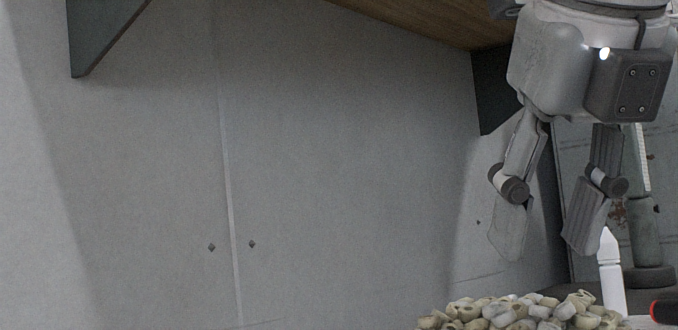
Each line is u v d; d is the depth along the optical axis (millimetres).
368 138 1031
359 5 1014
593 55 389
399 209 1074
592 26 380
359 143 1010
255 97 842
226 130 794
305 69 930
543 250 1540
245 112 824
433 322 486
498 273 1333
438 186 1186
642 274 1107
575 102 400
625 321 552
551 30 389
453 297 1175
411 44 1178
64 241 613
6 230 572
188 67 760
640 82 379
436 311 507
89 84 656
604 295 810
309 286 875
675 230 1399
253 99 838
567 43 383
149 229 688
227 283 763
